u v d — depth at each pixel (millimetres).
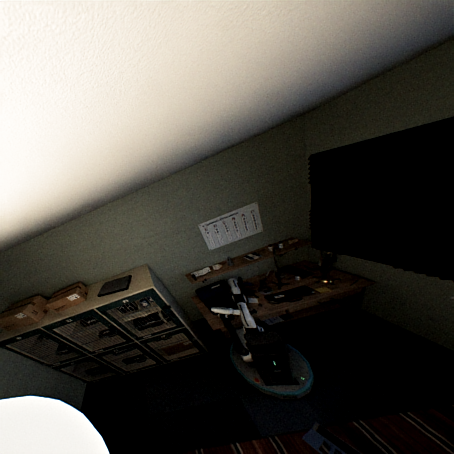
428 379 1197
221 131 391
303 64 195
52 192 262
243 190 1417
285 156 1293
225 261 1831
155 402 1760
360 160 1025
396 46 320
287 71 194
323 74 284
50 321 1444
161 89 119
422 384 1188
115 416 1793
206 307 1852
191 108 176
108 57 76
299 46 146
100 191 485
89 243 1587
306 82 287
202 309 1850
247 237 1687
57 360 1914
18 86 71
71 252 1627
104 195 638
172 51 89
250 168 1323
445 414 1051
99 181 339
